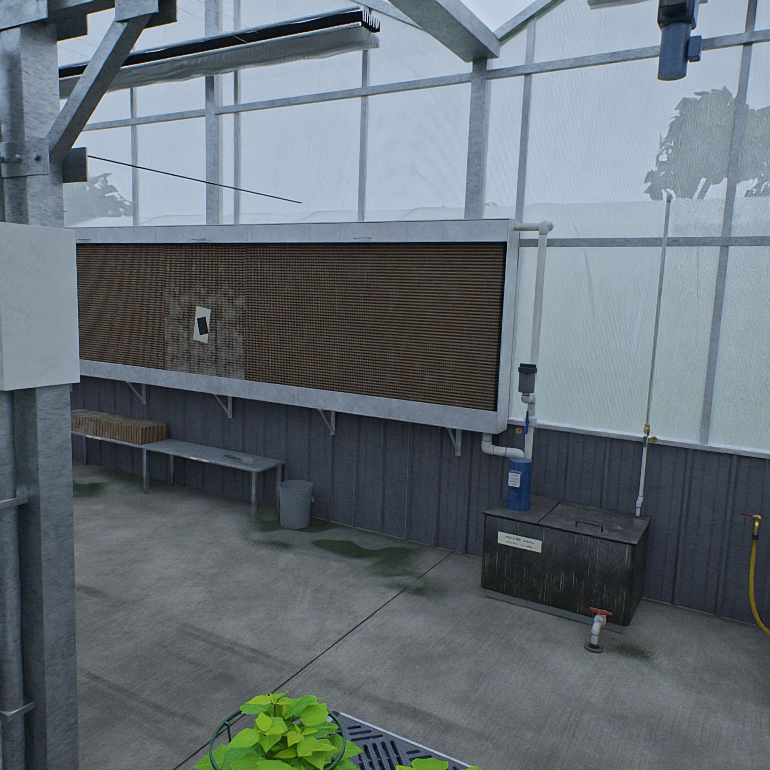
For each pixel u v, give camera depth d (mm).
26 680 2011
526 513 3978
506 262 4131
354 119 4842
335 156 4953
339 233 4712
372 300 4670
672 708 3032
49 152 1754
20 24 1701
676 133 3818
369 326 4705
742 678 3298
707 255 3803
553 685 3169
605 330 4122
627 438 4072
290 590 4051
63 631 1998
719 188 3740
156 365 5818
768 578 3779
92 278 6113
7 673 1932
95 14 6041
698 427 3919
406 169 4677
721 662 3434
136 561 4396
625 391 4101
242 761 1085
